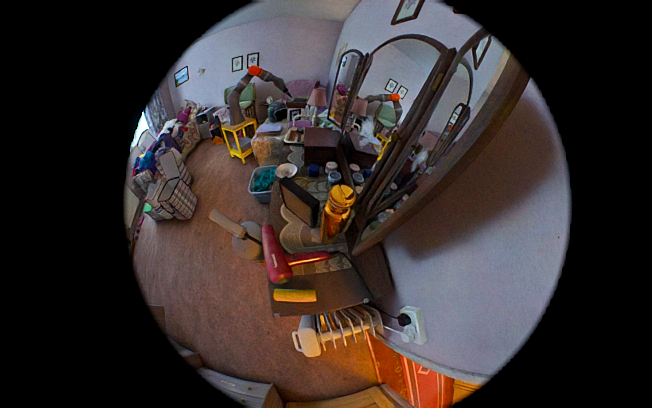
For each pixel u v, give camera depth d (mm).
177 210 562
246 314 594
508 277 82
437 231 271
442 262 247
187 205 706
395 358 604
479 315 110
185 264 514
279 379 289
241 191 1196
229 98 700
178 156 575
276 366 382
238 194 1163
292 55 1135
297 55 1165
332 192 246
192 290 433
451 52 62
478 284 142
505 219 110
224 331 394
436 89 129
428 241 298
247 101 1435
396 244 434
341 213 274
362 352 639
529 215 61
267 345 493
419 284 311
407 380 390
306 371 427
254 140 953
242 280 748
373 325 412
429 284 275
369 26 287
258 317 623
